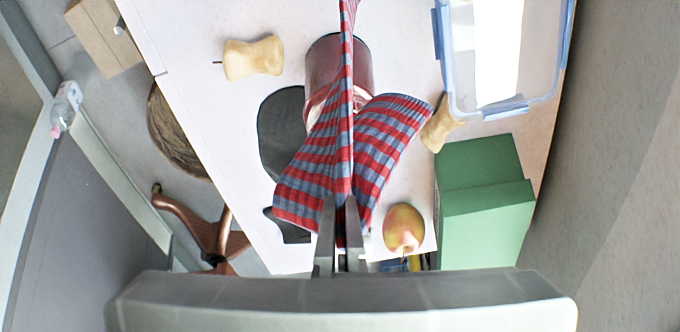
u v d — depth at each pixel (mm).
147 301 77
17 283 1086
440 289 87
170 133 1503
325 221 137
